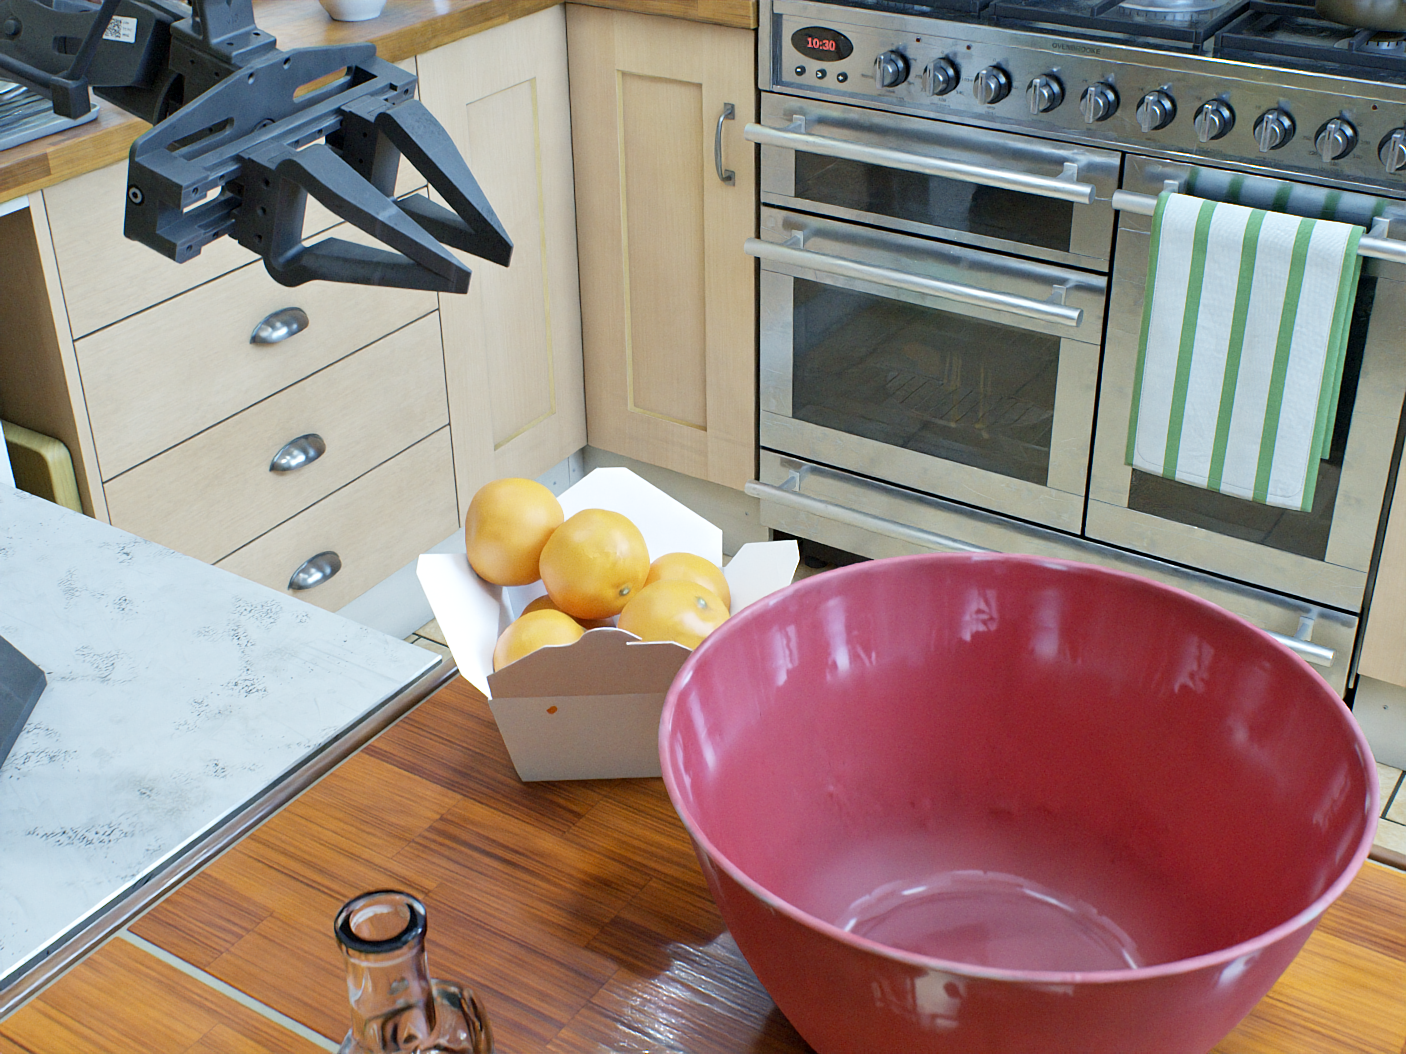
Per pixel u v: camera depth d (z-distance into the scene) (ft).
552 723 2.975
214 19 2.232
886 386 9.107
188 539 7.191
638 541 3.059
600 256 8.878
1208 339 7.018
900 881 2.794
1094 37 7.041
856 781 2.794
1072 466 7.891
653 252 8.712
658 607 2.882
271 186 2.180
